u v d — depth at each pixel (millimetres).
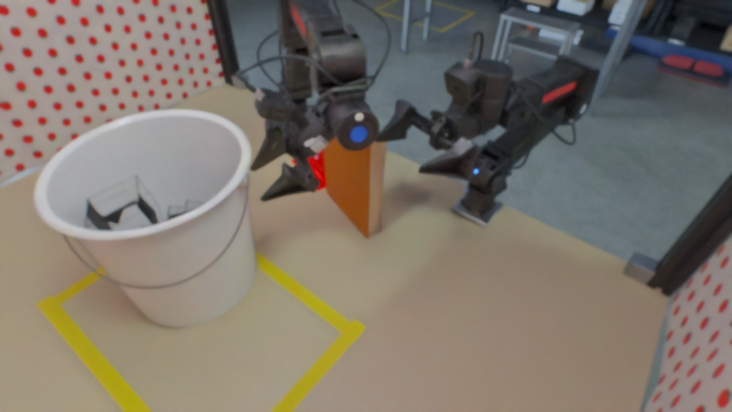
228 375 616
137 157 684
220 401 589
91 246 513
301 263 771
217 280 623
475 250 801
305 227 838
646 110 2628
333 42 542
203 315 660
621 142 2363
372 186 741
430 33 3498
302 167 595
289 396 595
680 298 685
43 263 762
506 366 633
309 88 996
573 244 816
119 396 591
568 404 593
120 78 1027
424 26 3308
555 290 736
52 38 881
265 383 608
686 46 3091
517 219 864
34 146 939
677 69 2998
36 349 640
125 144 661
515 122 684
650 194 2038
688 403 465
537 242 818
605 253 800
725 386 411
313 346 652
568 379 619
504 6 3831
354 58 548
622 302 719
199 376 614
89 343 649
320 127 597
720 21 3592
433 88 2795
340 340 659
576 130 2446
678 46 3091
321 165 931
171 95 1160
